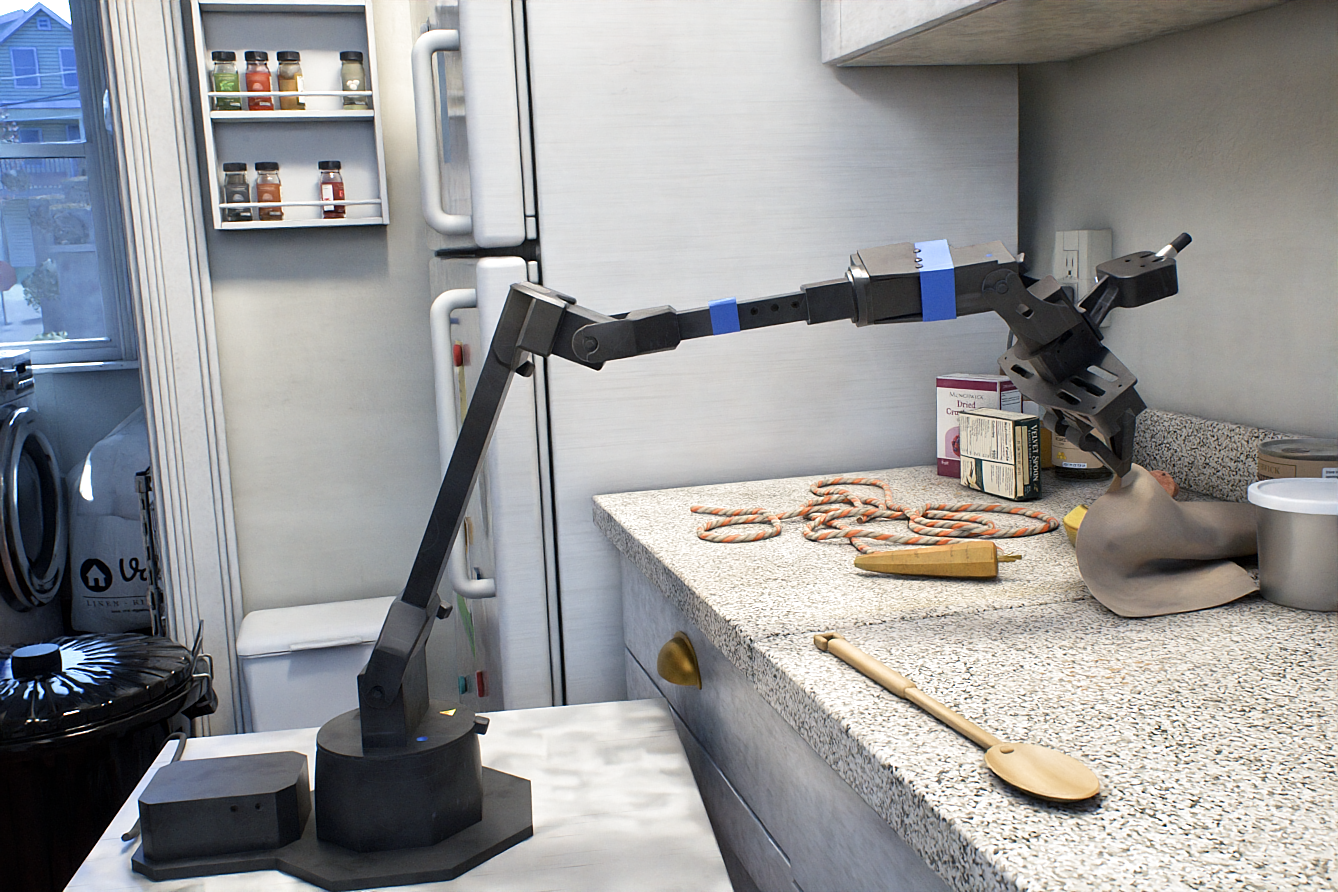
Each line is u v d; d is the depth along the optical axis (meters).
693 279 1.542
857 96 1.561
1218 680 0.826
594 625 1.572
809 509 1.332
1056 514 1.318
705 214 1.534
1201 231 1.380
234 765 1.034
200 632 2.107
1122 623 0.951
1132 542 1.042
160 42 2.277
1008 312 0.949
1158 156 1.440
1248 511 1.093
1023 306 0.970
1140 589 1.033
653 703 1.283
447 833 0.989
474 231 1.480
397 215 2.431
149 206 2.306
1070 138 1.604
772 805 1.030
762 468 1.598
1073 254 1.554
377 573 2.516
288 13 2.331
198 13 2.227
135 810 1.089
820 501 1.409
